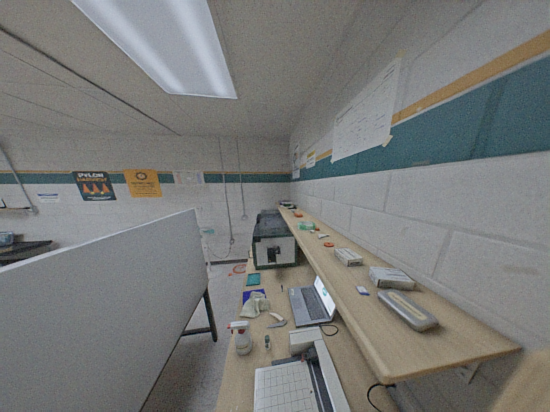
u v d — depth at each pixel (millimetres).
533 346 243
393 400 523
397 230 484
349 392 544
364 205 638
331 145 909
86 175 2010
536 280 237
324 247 660
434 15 351
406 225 452
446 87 337
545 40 218
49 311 324
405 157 443
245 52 788
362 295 372
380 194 547
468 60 299
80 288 380
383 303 343
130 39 711
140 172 2098
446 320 302
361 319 306
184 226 893
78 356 368
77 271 376
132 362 508
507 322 270
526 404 97
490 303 288
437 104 357
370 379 580
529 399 96
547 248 227
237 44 743
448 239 351
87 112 1404
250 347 681
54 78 957
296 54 803
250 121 1635
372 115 558
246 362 639
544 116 223
